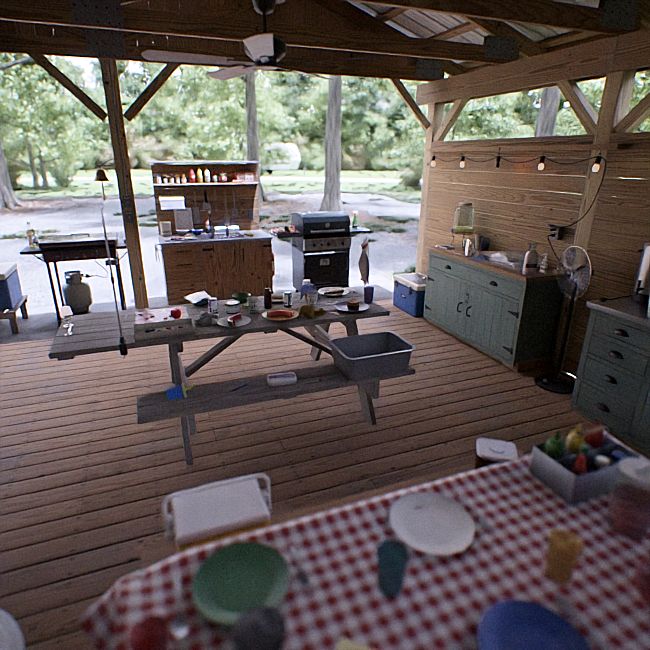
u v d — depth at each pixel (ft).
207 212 19.383
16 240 34.550
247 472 9.341
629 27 10.887
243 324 10.387
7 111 78.005
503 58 14.268
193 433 9.071
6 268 16.408
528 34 14.457
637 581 3.977
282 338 16.200
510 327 13.435
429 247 16.644
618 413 10.133
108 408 11.678
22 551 7.457
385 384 12.965
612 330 10.026
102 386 12.786
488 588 4.061
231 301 11.167
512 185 14.732
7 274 16.080
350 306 11.377
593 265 12.399
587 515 4.894
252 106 57.953
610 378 10.152
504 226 15.275
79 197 66.976
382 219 45.397
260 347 15.431
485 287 14.260
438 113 18.144
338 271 20.358
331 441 10.390
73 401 12.001
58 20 10.129
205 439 10.421
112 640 3.914
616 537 4.612
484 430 10.808
